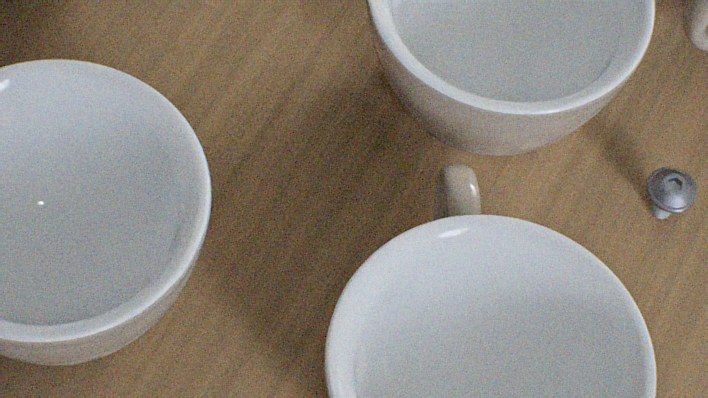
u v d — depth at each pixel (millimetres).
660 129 428
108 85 363
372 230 406
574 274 351
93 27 430
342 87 427
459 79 421
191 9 436
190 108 419
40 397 376
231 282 395
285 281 396
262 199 407
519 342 373
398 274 349
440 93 368
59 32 428
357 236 404
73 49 426
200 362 384
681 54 442
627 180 419
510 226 352
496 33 427
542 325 368
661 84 436
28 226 386
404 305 362
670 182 404
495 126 374
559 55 419
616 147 424
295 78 427
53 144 380
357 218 407
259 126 418
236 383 382
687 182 402
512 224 352
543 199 414
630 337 342
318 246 402
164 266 343
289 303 393
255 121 419
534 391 372
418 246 349
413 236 348
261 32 434
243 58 429
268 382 382
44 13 431
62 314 376
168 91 422
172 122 358
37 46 425
